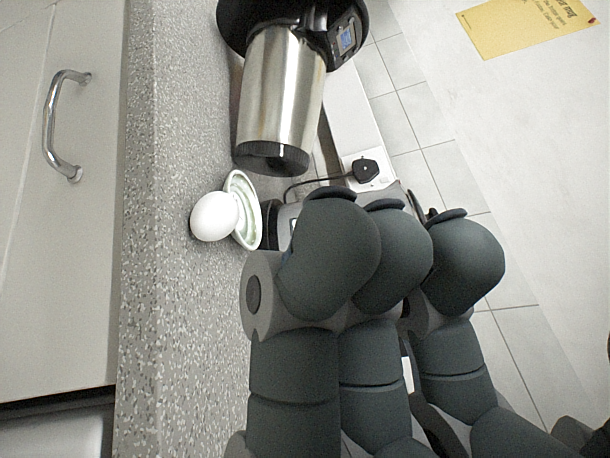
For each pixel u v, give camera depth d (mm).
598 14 680
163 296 248
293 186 694
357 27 504
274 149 414
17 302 318
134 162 303
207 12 568
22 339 300
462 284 101
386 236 94
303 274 78
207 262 320
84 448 237
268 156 415
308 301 80
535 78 675
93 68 419
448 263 102
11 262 342
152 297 245
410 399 111
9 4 584
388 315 108
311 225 78
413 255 91
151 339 233
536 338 528
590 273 539
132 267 261
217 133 444
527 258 572
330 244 75
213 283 318
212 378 273
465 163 656
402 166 698
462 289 102
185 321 263
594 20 670
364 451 91
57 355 281
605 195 568
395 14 854
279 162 427
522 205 603
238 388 303
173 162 320
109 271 293
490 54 725
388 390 96
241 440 81
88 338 276
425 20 816
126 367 232
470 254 100
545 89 661
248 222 420
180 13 453
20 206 370
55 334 289
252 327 90
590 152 598
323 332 87
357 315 102
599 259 542
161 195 285
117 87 387
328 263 74
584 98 632
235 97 566
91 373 263
